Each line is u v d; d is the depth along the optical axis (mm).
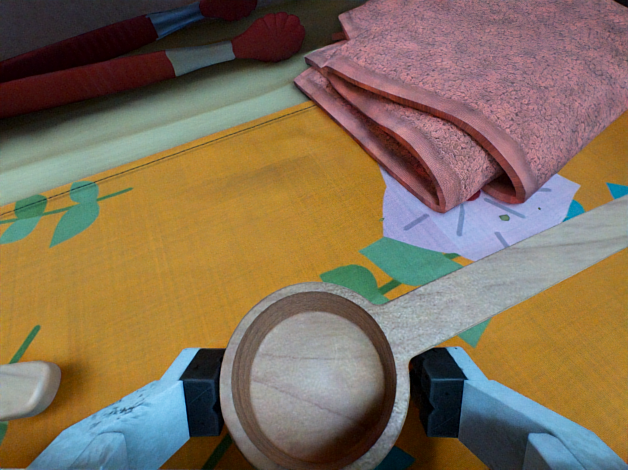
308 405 93
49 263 133
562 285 114
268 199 145
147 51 234
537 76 131
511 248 95
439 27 159
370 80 150
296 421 90
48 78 177
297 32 200
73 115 194
